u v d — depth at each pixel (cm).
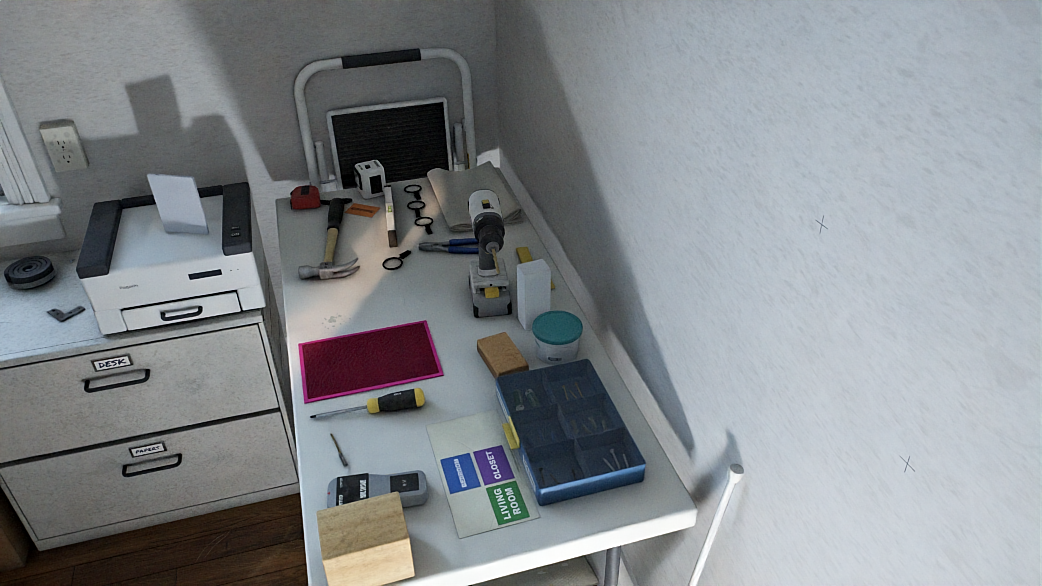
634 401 145.8
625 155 139.6
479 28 211.2
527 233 192.7
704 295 119.2
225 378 194.2
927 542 80.1
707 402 124.7
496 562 119.0
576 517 125.0
